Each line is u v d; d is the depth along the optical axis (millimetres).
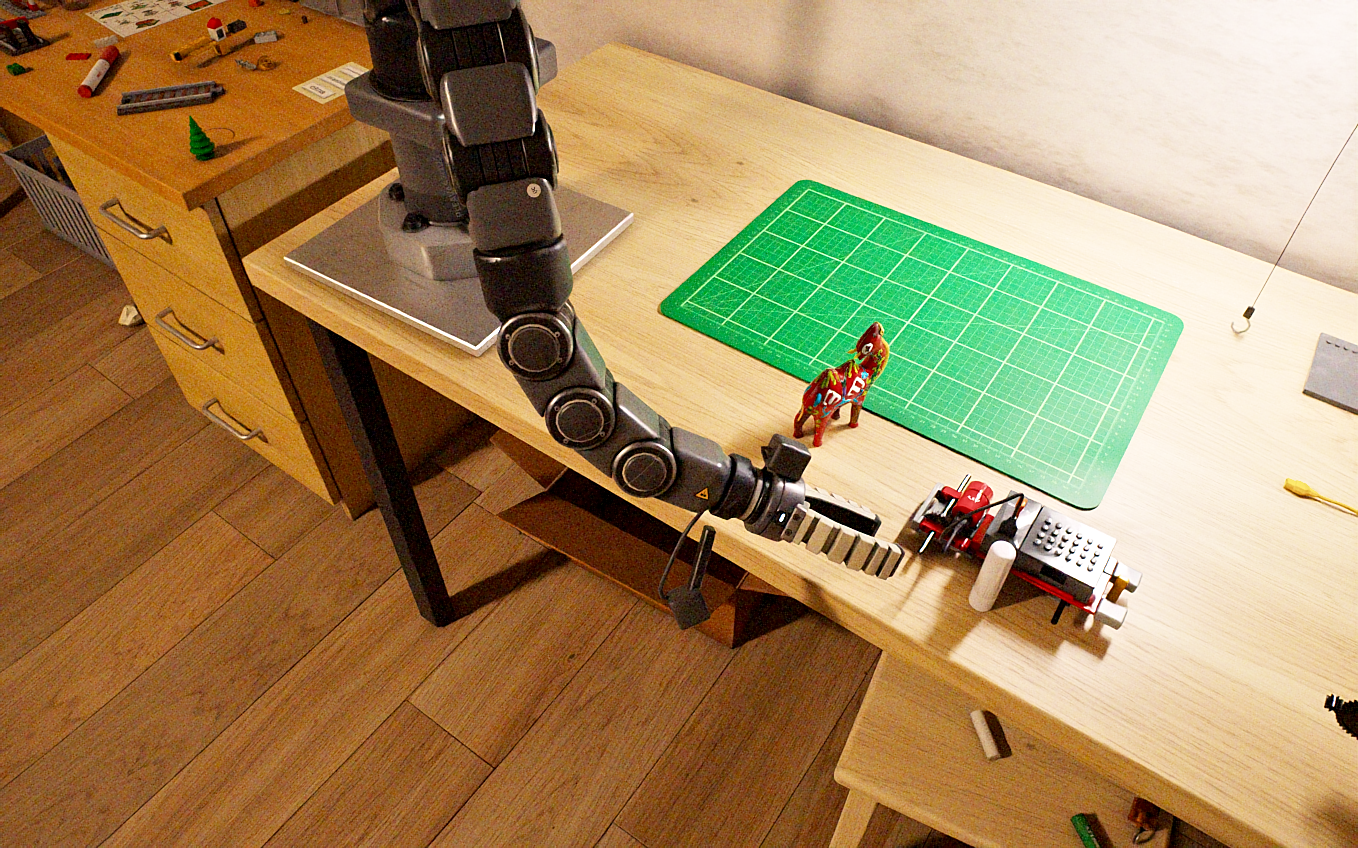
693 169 1114
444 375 867
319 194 1309
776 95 1241
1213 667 658
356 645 1506
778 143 1156
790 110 1213
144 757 1367
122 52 1381
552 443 821
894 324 914
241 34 1419
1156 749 615
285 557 1624
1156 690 646
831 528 611
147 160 1164
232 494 1721
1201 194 1014
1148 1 928
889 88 1164
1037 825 878
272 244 1005
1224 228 1021
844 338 899
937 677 685
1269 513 755
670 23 1302
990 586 666
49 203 2179
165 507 1699
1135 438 813
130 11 1484
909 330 907
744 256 990
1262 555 726
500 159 509
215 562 1615
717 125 1186
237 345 1410
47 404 1881
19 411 1866
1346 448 805
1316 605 693
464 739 1397
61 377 1936
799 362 875
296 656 1491
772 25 1208
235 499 1713
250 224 1235
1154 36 945
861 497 766
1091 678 653
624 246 1006
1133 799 894
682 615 637
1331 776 602
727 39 1262
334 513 1692
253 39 1406
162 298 1496
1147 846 862
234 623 1531
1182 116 976
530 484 1741
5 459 1776
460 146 505
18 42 1367
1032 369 870
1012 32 1031
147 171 1146
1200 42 922
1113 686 648
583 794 1341
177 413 1865
